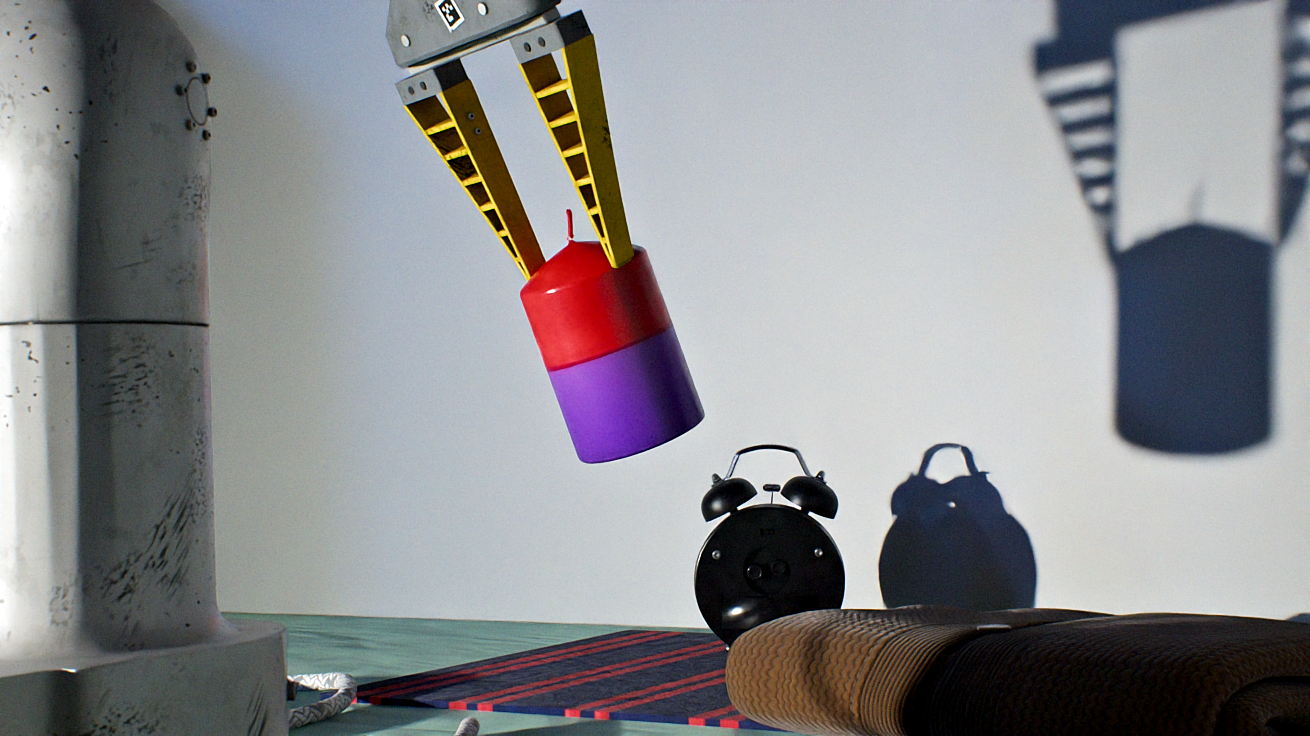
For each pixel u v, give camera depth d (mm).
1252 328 1148
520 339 1445
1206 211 1163
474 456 1470
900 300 1273
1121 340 1191
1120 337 1191
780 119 1322
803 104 1312
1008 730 745
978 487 1243
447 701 1014
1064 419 1211
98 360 575
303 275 1565
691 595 1363
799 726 842
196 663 566
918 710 784
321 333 1555
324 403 1553
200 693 567
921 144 1264
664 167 1374
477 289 1467
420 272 1498
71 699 533
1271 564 1143
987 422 1239
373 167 1524
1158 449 1179
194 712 565
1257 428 1147
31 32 579
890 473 1277
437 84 952
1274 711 710
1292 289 1136
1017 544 1229
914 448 1268
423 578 1497
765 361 1329
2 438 573
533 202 1438
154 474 584
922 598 1265
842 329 1296
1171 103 1174
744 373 1338
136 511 580
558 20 869
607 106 1401
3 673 529
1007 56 1232
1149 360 1182
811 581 1138
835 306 1299
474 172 985
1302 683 792
